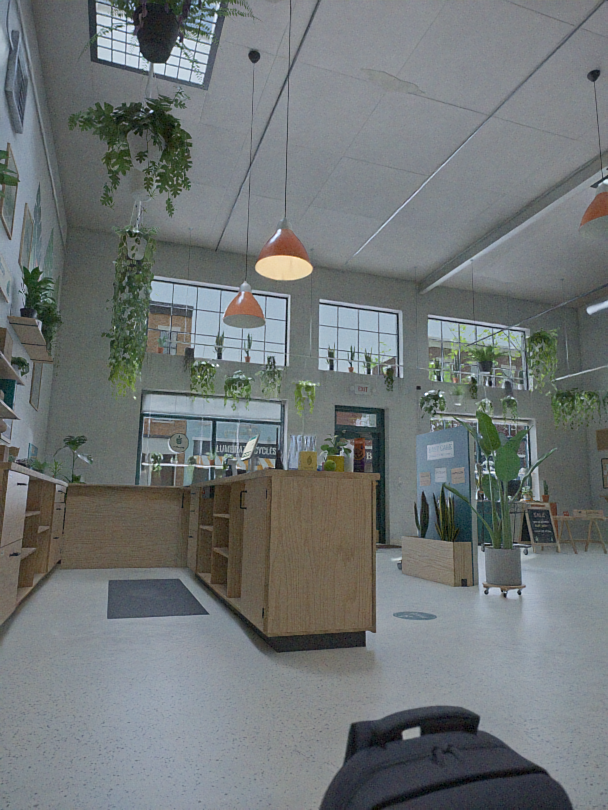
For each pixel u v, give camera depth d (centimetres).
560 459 1203.0
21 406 636.9
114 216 909.8
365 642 289.0
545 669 253.6
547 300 1243.8
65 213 904.5
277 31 547.4
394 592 470.0
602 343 1215.3
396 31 545.0
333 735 177.0
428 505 586.0
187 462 944.8
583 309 1272.9
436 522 580.4
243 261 1038.1
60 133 706.0
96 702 202.2
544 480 1124.5
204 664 251.9
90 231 955.1
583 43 555.2
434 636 313.9
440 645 293.9
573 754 166.4
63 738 171.2
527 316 1238.0
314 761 158.9
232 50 571.4
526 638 313.1
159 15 236.7
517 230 883.4
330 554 287.5
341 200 849.8
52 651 268.9
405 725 70.5
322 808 66.0
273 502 282.2
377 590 479.4
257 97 637.0
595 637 318.6
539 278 1125.6
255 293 1052.0
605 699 215.1
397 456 1076.2
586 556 859.3
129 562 606.5
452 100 636.4
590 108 645.1
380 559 753.4
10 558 287.9
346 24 538.1
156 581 505.9
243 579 318.6
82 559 591.9
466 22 533.5
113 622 335.2
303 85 617.5
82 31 551.5
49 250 758.8
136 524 615.1
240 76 606.1
